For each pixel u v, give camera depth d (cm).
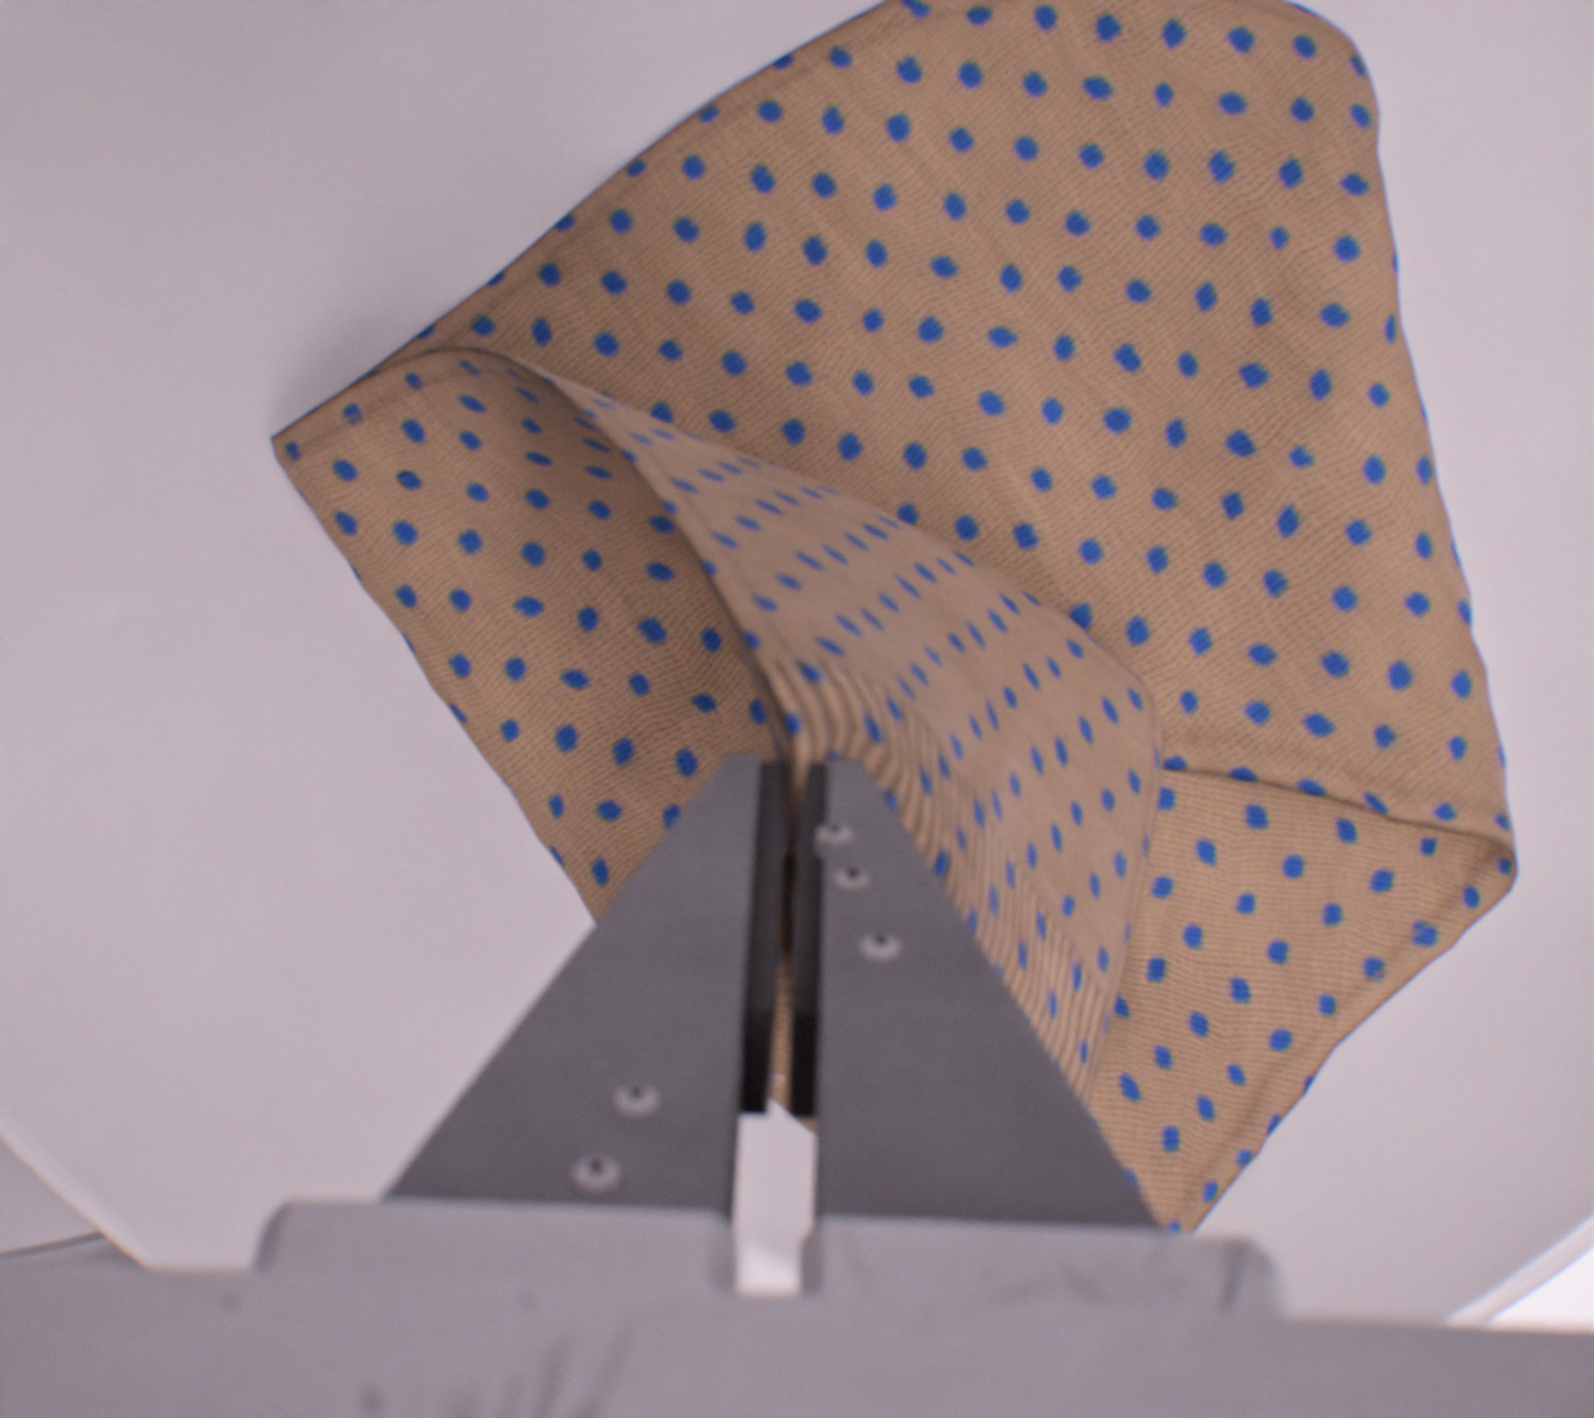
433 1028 30.1
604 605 28.9
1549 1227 27.7
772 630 20.9
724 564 21.6
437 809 29.9
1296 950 28.9
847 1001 16.6
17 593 29.8
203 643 29.9
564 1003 16.5
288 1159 29.7
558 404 26.0
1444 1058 28.7
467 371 26.6
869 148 28.4
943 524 28.6
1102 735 26.3
